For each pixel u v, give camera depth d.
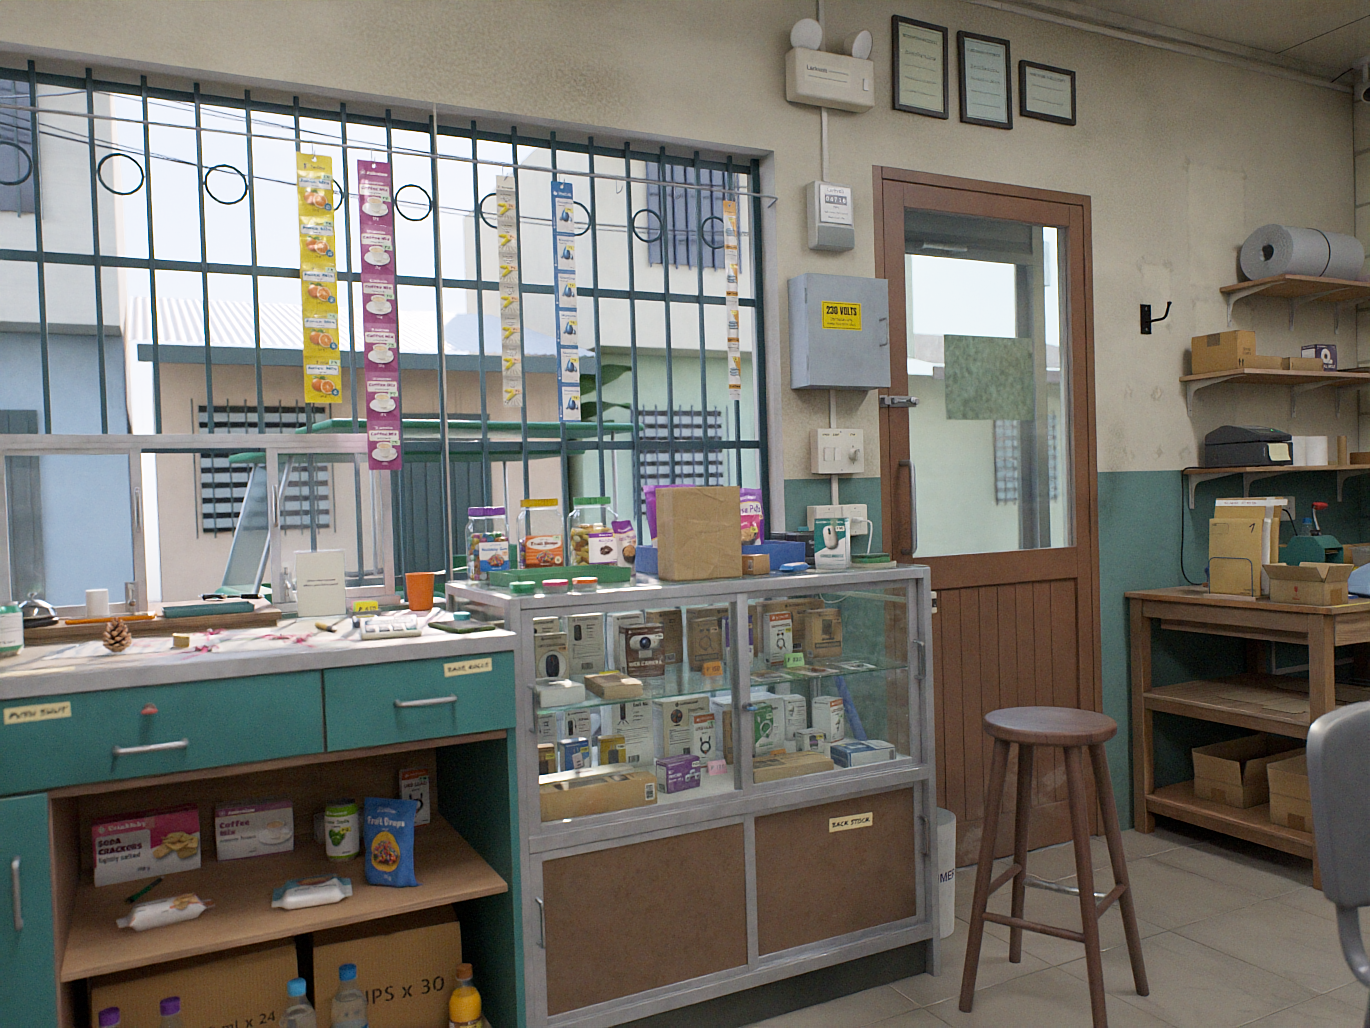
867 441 3.026
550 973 2.070
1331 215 3.999
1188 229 3.636
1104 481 3.460
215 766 1.700
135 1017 1.839
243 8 2.270
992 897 2.975
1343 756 1.545
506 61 2.535
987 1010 2.331
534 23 2.566
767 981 2.289
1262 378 3.610
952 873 2.725
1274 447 3.478
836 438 2.926
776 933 2.329
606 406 9.911
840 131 2.976
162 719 1.664
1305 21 3.554
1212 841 3.381
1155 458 3.569
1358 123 4.036
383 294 2.329
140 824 2.057
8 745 1.571
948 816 2.809
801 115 2.917
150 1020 1.851
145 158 2.257
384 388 2.332
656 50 2.715
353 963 1.926
